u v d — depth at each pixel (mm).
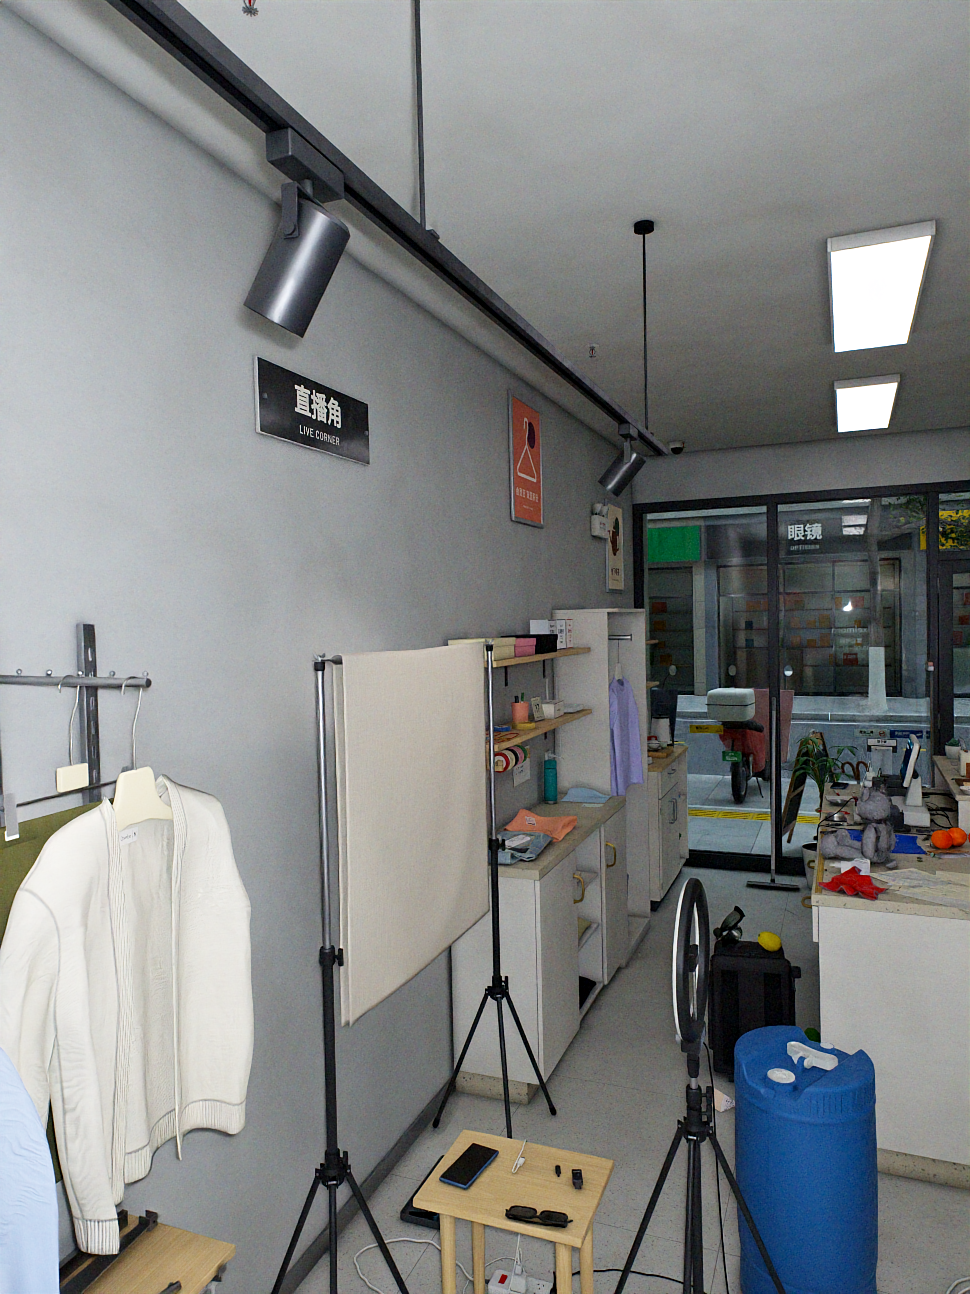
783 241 2856
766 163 2361
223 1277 2262
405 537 3221
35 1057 1365
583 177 2407
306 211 970
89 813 1420
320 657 2135
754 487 6345
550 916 3504
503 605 4138
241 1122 1645
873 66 1960
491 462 4014
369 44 1839
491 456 4015
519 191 2476
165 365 2093
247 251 2386
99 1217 1350
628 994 4417
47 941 1335
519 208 2578
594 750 4759
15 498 1713
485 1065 3491
